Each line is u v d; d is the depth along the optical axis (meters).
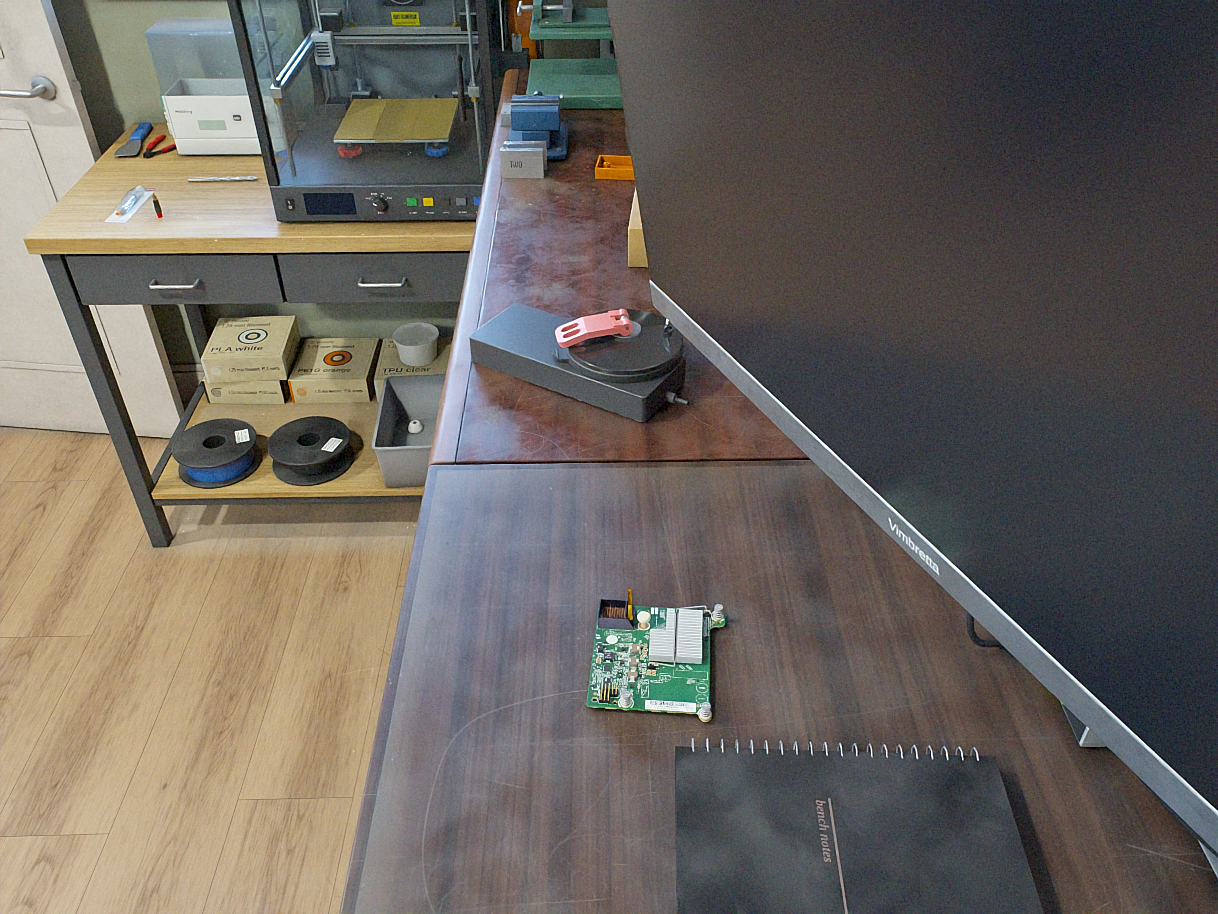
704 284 0.670
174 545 2.625
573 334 1.029
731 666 0.761
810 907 0.602
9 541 2.641
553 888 0.626
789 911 0.600
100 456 2.915
